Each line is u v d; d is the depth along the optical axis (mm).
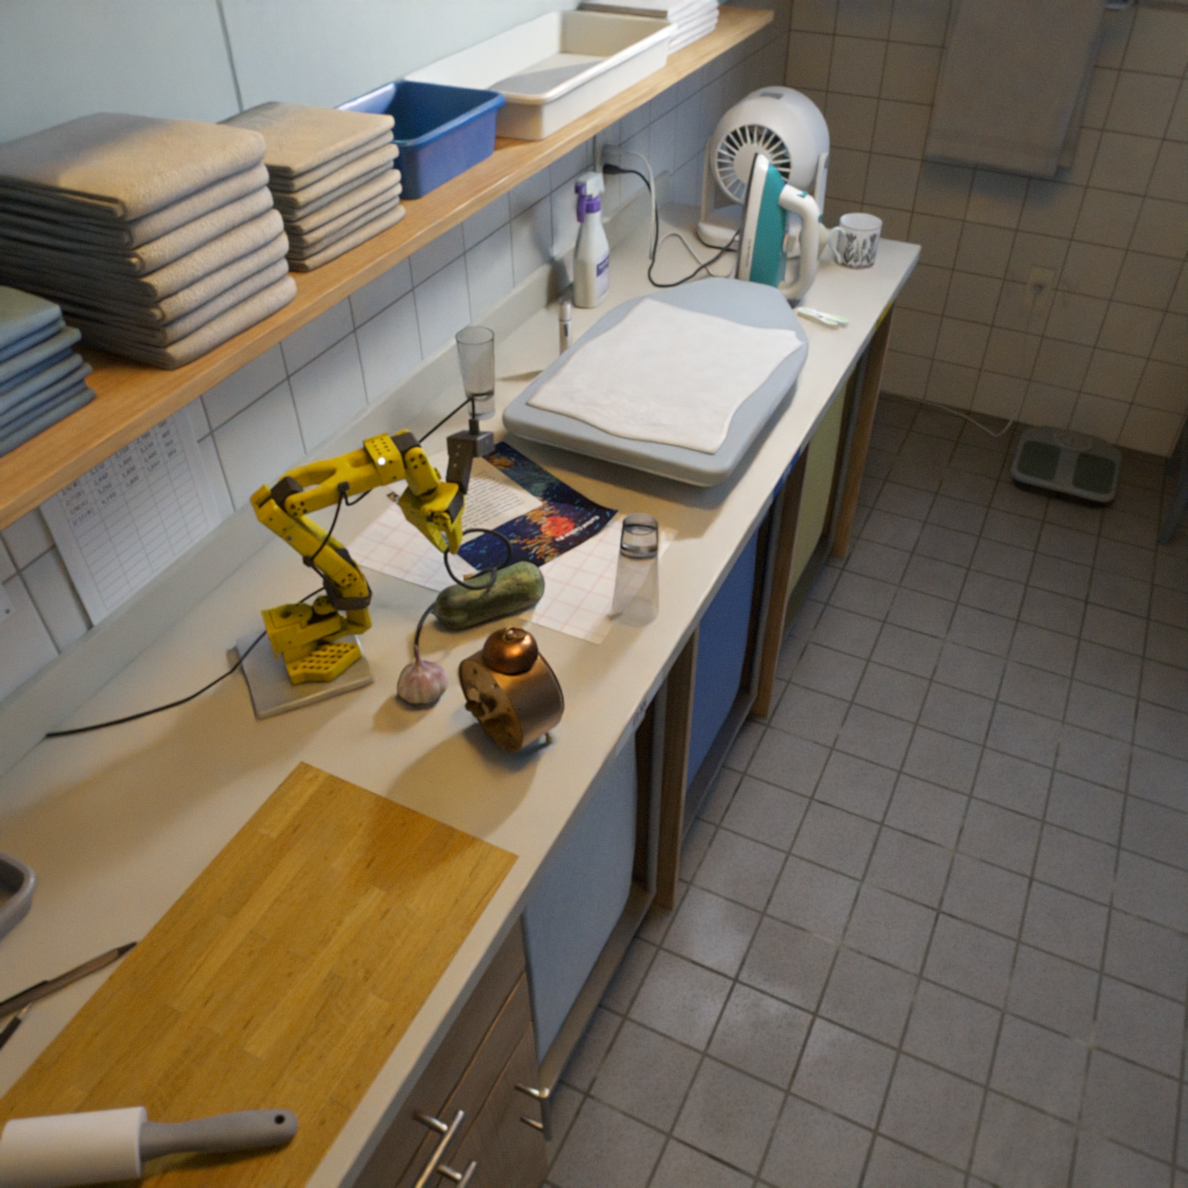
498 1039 1089
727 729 2115
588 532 1406
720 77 2447
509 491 1482
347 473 1075
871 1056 1711
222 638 1260
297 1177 793
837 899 1940
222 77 1113
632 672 1209
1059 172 2712
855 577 2646
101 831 1045
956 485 2948
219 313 901
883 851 2019
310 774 1098
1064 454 2964
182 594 1276
